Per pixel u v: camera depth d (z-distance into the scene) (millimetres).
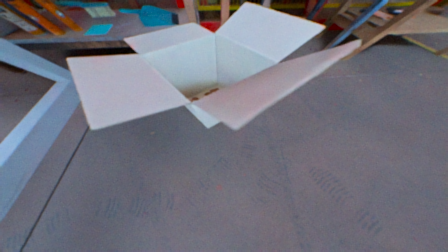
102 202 338
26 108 520
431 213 327
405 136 455
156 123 481
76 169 385
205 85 530
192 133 457
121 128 468
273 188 358
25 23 438
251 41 269
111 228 308
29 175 228
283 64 197
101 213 324
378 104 541
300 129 469
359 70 680
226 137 449
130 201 339
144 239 297
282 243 294
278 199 343
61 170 383
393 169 389
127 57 235
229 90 171
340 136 453
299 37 230
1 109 516
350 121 491
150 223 313
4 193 200
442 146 433
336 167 392
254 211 328
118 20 579
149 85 186
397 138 450
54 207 331
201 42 317
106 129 465
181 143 435
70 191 352
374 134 459
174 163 397
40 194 347
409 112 517
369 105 538
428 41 876
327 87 601
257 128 471
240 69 352
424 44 851
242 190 355
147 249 287
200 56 359
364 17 511
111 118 127
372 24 608
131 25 547
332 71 674
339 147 429
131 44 280
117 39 504
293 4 811
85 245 291
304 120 492
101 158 404
